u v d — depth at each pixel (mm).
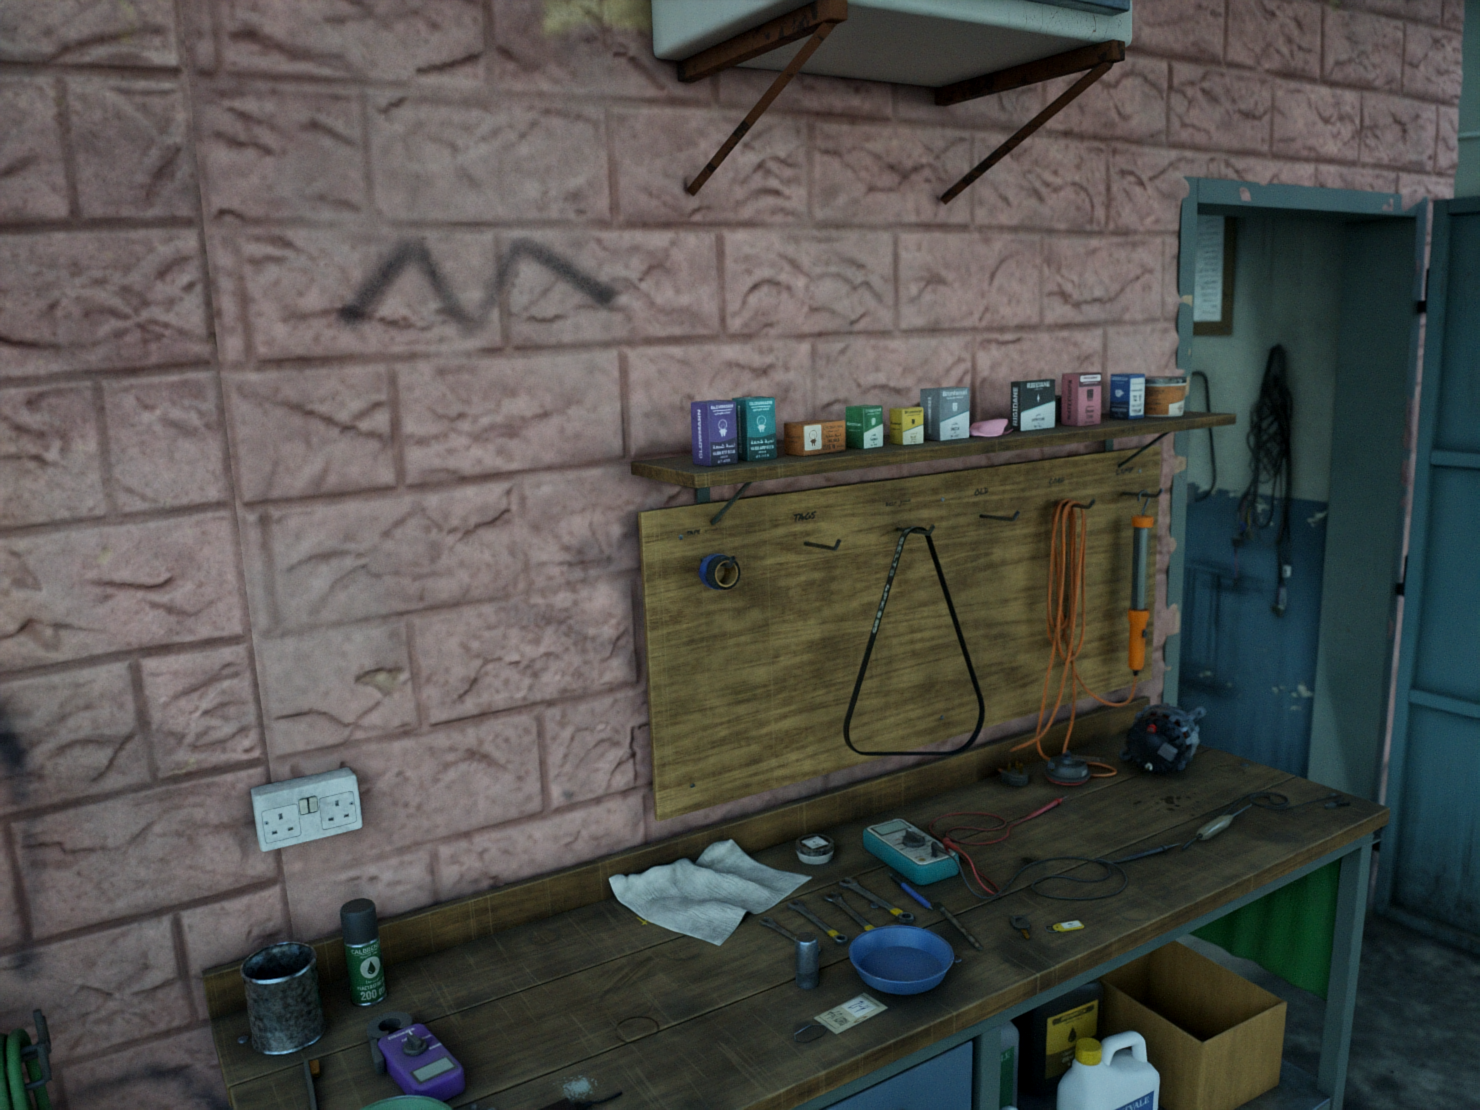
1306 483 3397
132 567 1475
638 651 1907
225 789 1589
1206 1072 2153
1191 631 3837
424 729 1732
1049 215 2240
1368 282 3086
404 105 1575
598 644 1862
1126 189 2352
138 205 1420
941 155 2081
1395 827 3248
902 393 2114
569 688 1843
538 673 1816
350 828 1644
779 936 1768
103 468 1447
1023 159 2191
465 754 1767
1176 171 2420
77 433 1428
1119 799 2215
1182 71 2378
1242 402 3549
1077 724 2468
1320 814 2105
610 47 1716
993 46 1729
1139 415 2238
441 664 1726
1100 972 1744
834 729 2091
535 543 1783
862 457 1793
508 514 1751
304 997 1509
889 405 2098
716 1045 1500
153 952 1559
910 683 2172
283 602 1591
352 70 1526
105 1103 1563
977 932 1755
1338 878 2255
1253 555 3589
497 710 1788
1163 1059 2227
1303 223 3287
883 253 2043
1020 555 2276
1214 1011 2420
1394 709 3203
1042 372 2300
